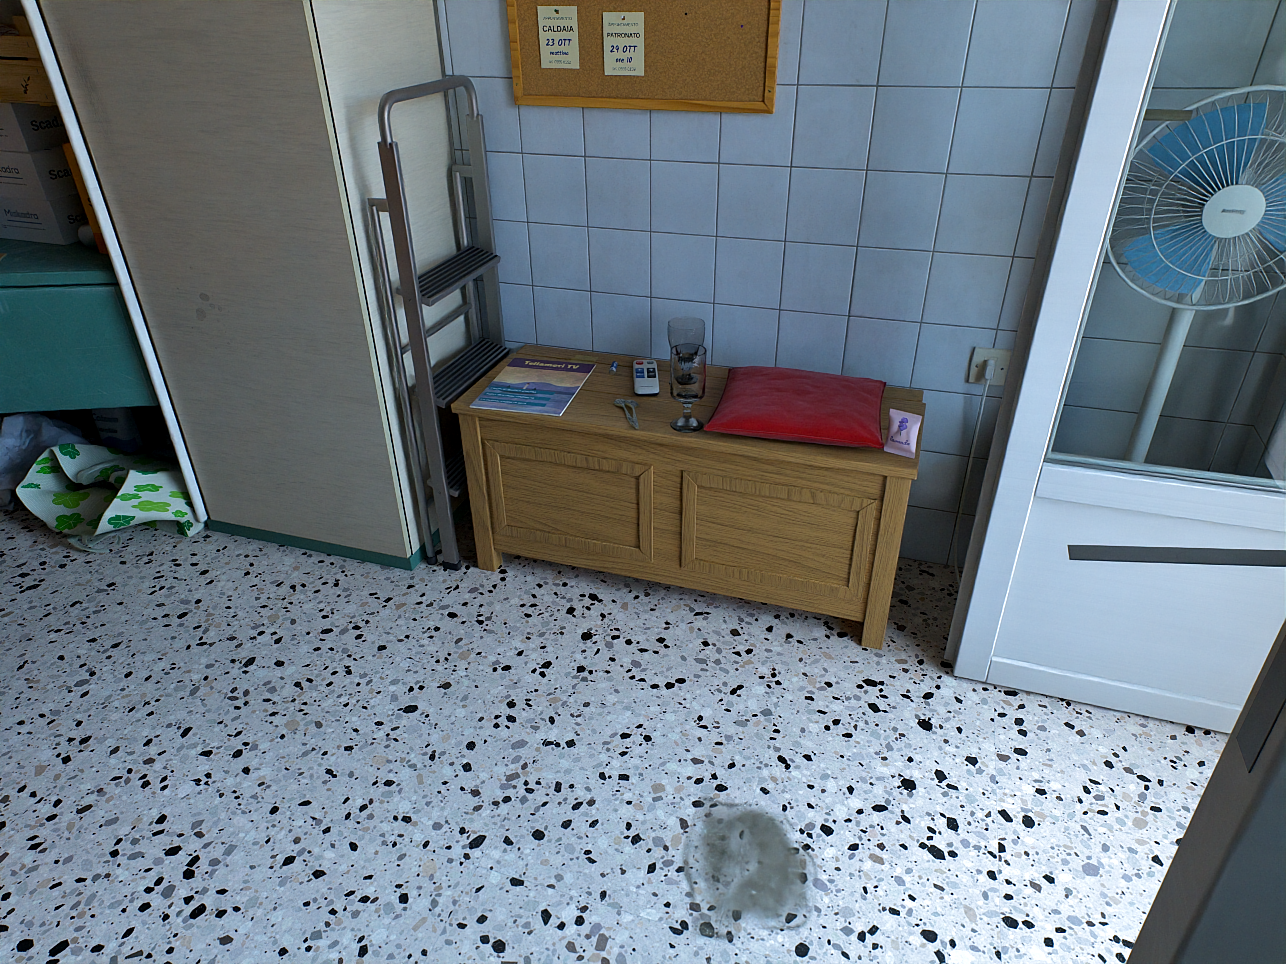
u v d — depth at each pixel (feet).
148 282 6.334
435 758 5.342
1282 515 4.670
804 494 5.698
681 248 6.364
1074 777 5.166
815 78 5.543
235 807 5.066
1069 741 5.399
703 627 6.348
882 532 5.644
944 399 6.294
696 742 5.417
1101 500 4.934
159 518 7.199
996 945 4.307
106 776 5.283
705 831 4.864
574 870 4.674
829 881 4.601
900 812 4.963
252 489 7.080
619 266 6.590
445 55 6.229
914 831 4.857
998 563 5.329
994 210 5.587
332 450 6.580
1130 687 5.468
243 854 4.801
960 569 6.911
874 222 5.850
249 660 6.126
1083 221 4.278
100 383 6.778
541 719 5.600
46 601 6.741
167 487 7.269
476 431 6.307
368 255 5.818
